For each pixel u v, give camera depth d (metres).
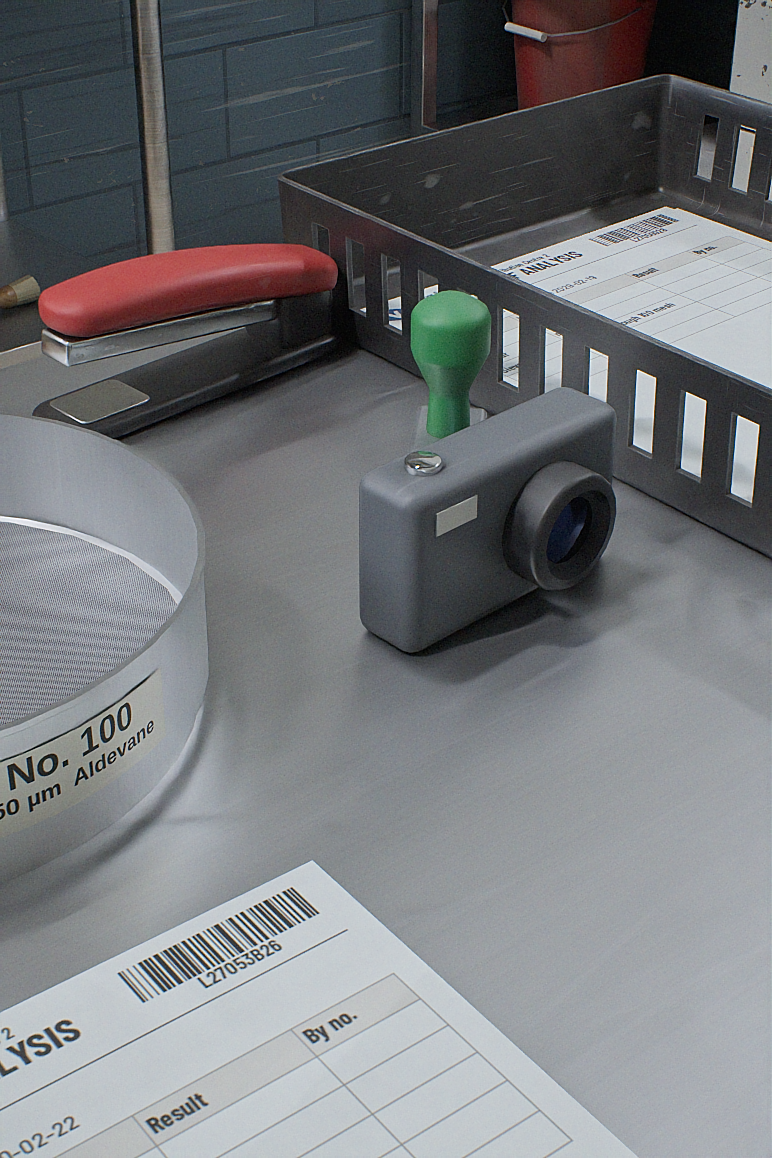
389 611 0.568
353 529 0.644
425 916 0.470
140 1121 0.409
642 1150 0.404
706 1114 0.413
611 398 0.658
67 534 0.619
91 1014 0.438
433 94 3.317
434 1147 0.403
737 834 0.498
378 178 0.817
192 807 0.508
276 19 3.097
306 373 0.757
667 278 0.833
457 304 0.604
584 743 0.534
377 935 0.462
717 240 0.875
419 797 0.512
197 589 0.513
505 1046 0.429
